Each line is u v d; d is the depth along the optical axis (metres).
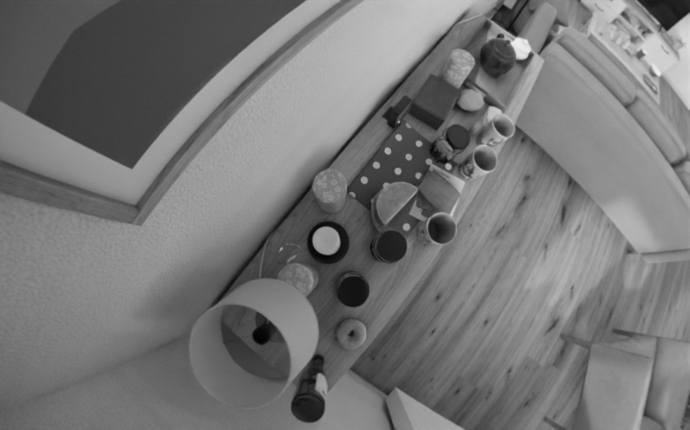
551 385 1.289
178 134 0.225
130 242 0.262
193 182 0.313
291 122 0.442
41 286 0.159
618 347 0.955
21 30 0.063
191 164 0.289
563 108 1.166
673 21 1.424
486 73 0.872
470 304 1.439
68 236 0.173
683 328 1.301
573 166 1.394
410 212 0.752
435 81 0.783
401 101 0.740
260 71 0.260
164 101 0.187
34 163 0.108
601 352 0.994
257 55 0.247
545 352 1.351
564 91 1.086
